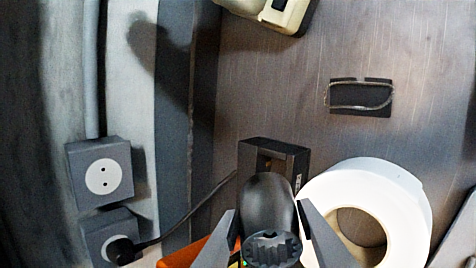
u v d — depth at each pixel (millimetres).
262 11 263
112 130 324
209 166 442
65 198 291
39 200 263
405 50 210
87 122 279
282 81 320
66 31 243
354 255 258
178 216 455
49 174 269
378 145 247
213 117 419
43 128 252
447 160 197
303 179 303
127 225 328
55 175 275
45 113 250
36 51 223
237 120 388
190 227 448
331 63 269
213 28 367
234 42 365
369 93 230
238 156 333
